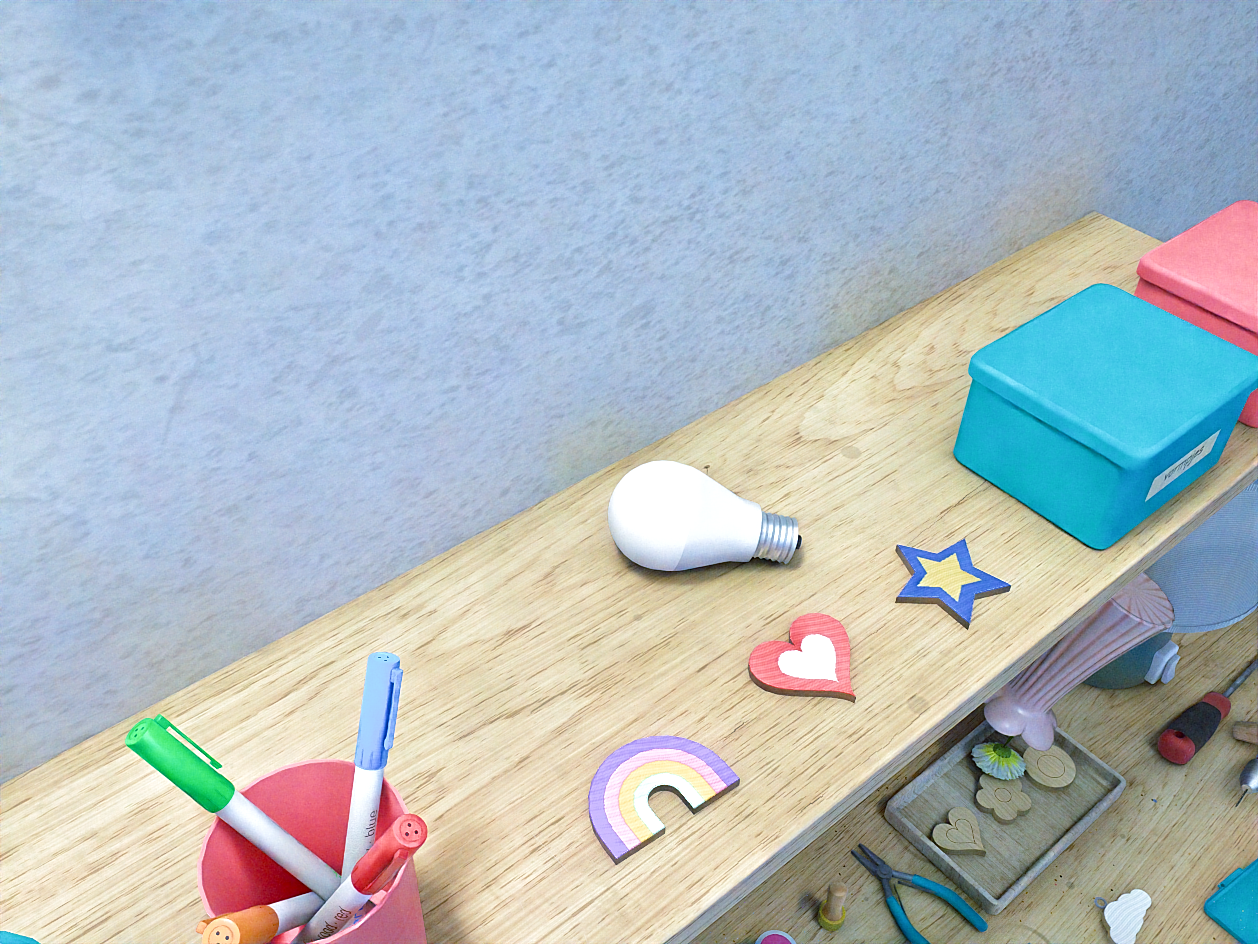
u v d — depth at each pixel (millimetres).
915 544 652
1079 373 647
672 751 539
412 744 547
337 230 488
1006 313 830
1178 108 948
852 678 580
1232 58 964
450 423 593
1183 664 1212
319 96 450
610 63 535
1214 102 988
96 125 402
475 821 517
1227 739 1142
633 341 654
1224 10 908
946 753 1099
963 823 1052
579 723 557
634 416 692
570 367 631
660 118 575
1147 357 660
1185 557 988
